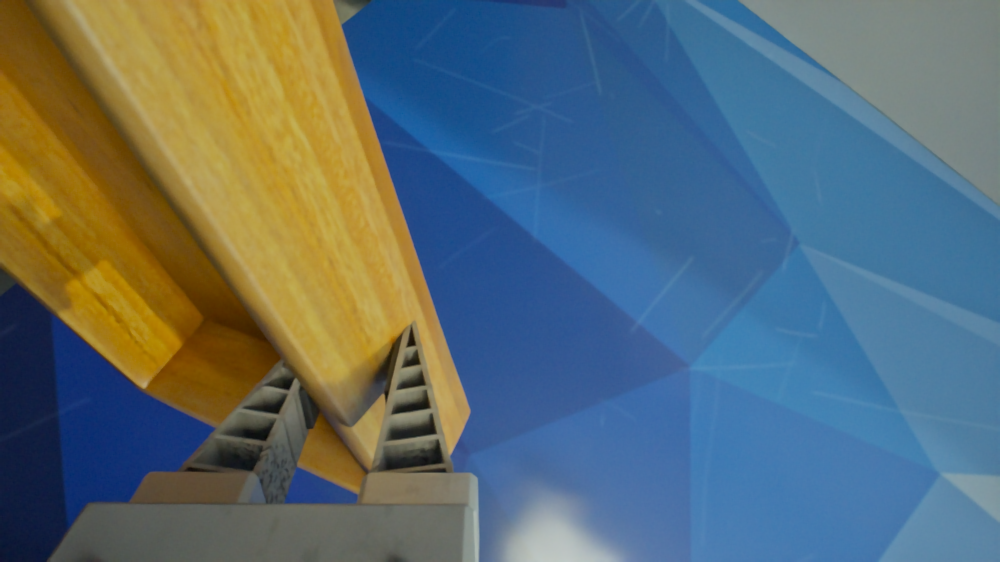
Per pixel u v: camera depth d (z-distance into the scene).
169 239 0.241
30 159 0.208
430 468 0.139
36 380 0.472
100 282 0.244
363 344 0.168
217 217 0.111
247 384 0.271
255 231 0.120
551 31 0.613
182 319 0.286
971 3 0.496
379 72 0.580
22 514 0.445
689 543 0.487
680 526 0.490
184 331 0.289
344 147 0.139
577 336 0.526
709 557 0.485
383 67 0.582
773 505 0.502
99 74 0.088
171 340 0.284
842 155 0.606
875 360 0.547
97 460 0.460
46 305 0.230
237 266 0.120
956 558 0.504
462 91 0.583
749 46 0.632
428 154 0.560
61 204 0.222
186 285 0.274
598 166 0.574
